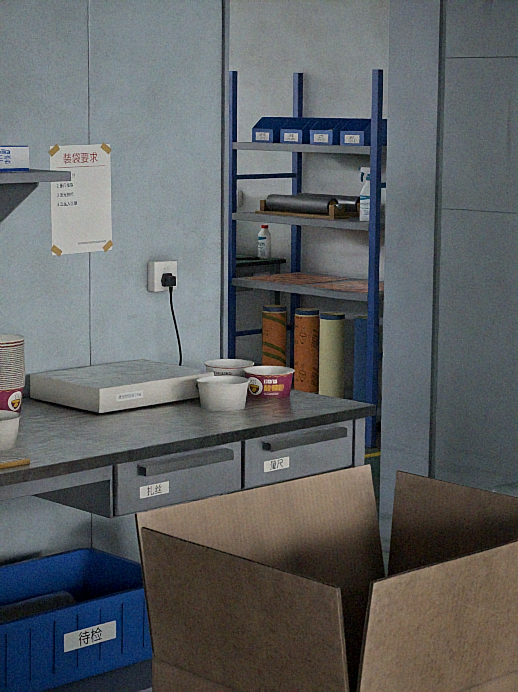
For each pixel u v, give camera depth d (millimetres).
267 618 1796
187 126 4749
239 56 8764
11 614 4143
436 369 5680
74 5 4417
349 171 8274
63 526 4592
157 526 1994
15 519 4471
